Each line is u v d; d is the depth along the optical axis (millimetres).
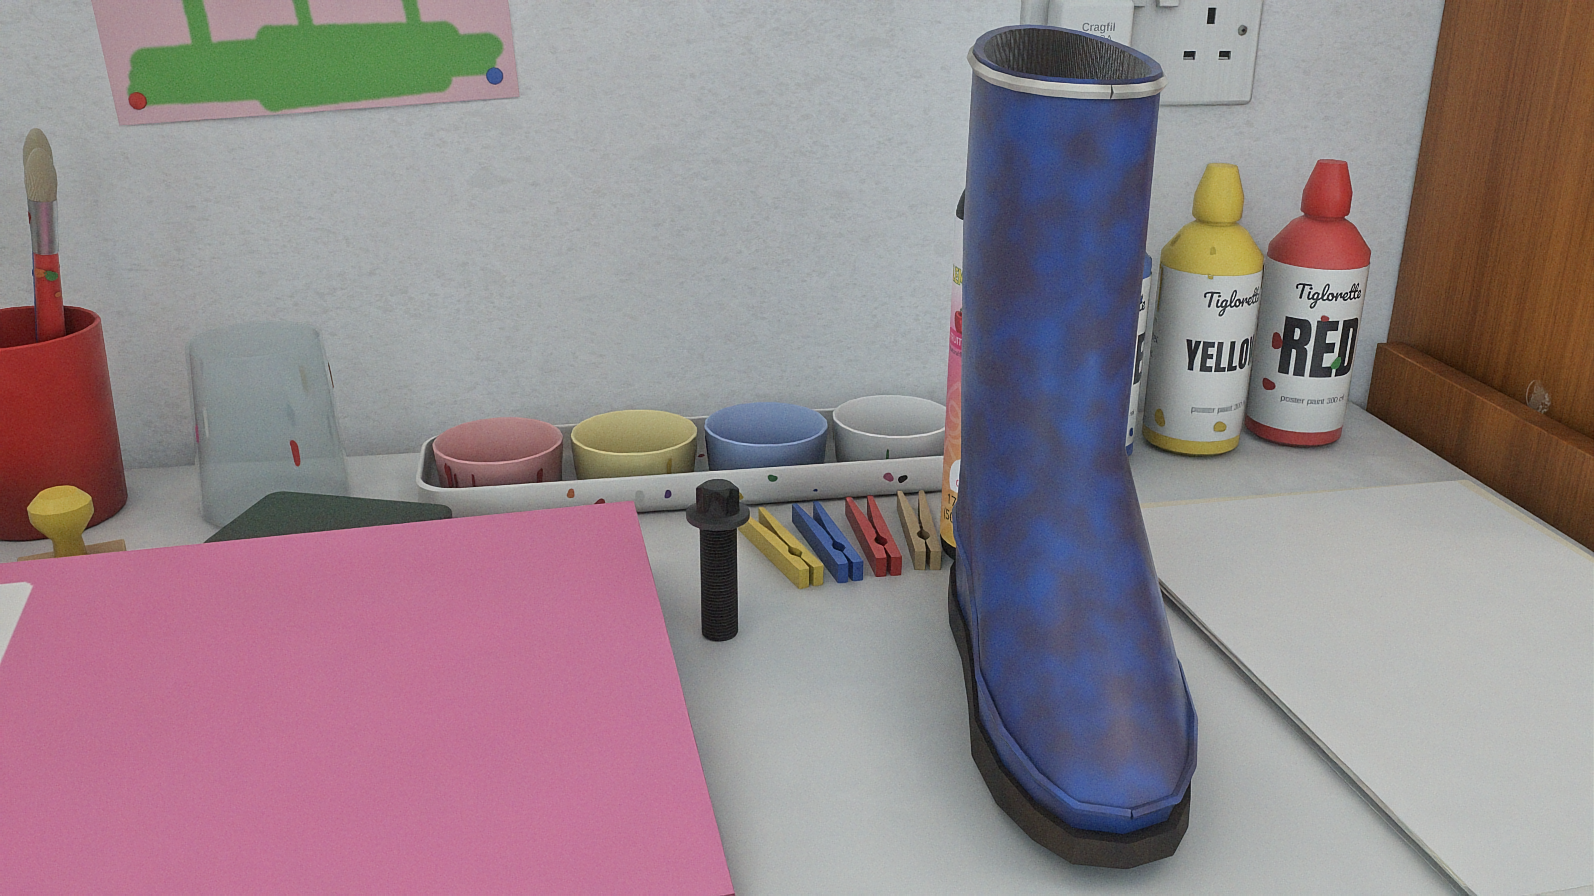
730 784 488
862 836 461
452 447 733
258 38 708
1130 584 479
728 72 757
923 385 847
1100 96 447
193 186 731
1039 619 473
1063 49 530
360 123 734
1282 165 834
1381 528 672
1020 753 449
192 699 488
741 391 828
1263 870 445
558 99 747
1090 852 431
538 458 696
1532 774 480
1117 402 494
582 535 589
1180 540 658
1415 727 508
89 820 435
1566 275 720
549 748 471
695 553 662
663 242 786
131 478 744
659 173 771
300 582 553
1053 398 487
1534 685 536
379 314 774
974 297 512
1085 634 466
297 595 545
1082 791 433
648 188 773
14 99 701
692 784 458
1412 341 857
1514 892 422
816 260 806
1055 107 455
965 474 547
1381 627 579
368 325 775
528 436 747
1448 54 805
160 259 742
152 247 739
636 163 767
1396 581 619
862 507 714
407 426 800
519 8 727
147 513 701
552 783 457
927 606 613
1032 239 474
